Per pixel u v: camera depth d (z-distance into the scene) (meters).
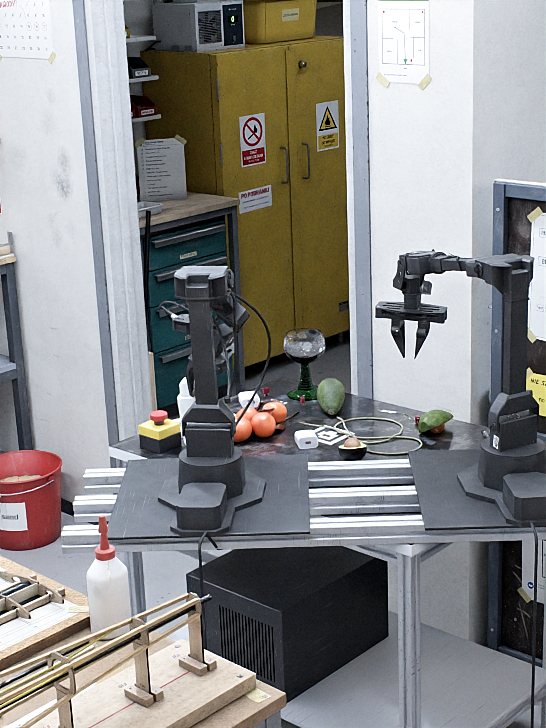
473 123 2.983
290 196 5.742
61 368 4.320
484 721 2.828
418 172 3.119
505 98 3.059
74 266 4.134
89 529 2.473
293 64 5.599
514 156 3.131
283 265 5.793
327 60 5.760
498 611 3.309
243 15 5.518
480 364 3.188
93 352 4.178
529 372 3.080
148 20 5.588
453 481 2.603
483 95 2.992
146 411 4.228
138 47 5.575
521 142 3.142
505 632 3.332
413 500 2.573
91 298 4.115
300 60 5.634
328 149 5.873
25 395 4.453
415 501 2.581
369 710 2.885
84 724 1.714
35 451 4.395
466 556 3.318
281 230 5.742
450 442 2.928
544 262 2.976
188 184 5.568
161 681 1.806
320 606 2.953
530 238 2.987
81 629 1.993
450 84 2.995
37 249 4.246
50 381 4.382
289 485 2.615
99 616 1.950
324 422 3.080
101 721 1.718
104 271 4.028
